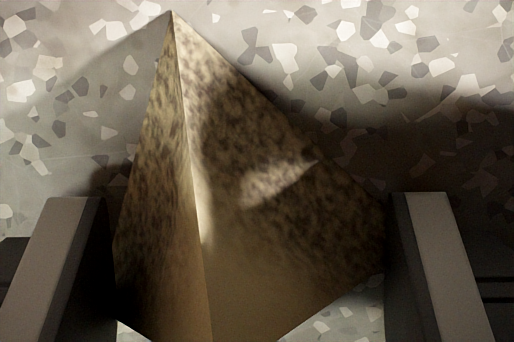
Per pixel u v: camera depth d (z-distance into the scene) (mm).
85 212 120
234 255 112
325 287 119
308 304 116
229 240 112
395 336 121
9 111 128
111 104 127
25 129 129
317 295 117
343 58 124
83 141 130
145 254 129
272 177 123
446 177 132
